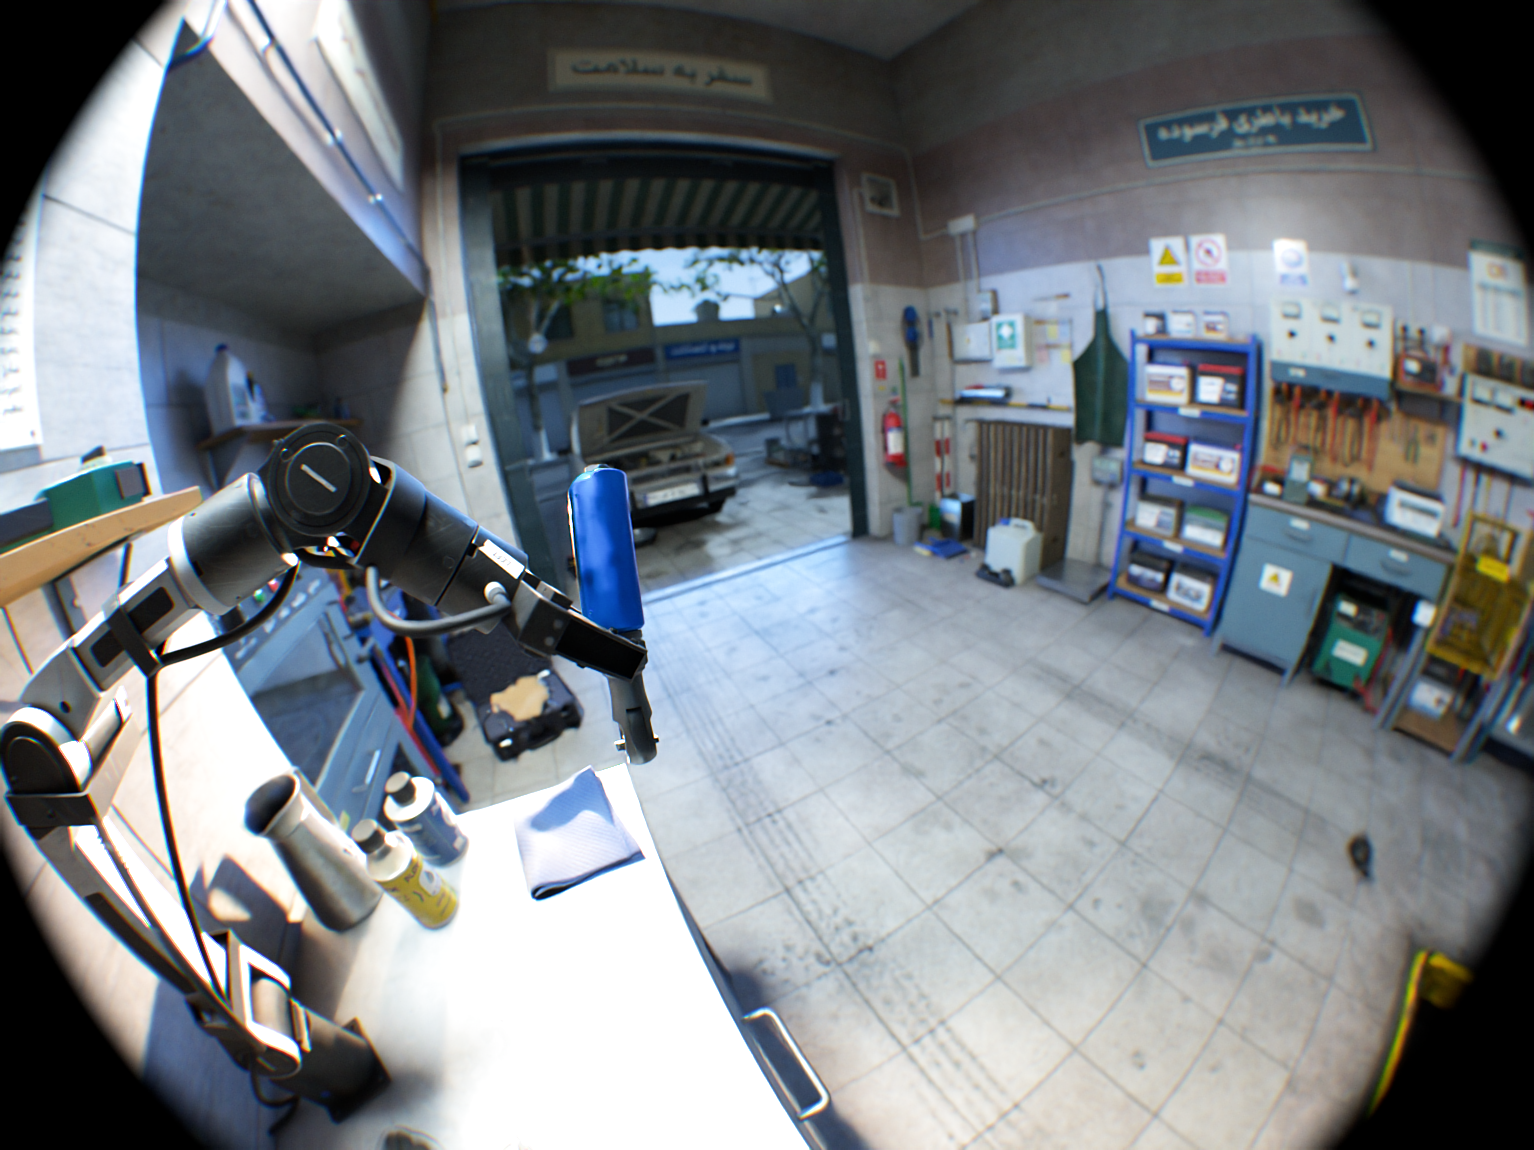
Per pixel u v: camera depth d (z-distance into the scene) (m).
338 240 0.863
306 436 0.147
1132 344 1.746
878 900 1.031
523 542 2.540
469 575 0.217
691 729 1.828
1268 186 0.900
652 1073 0.212
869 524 3.736
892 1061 0.602
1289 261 0.994
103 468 0.103
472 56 1.295
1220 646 1.637
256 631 0.519
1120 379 2.105
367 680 0.914
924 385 3.453
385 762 0.856
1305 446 1.027
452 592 0.213
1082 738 1.418
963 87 2.046
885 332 3.144
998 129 2.037
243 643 0.472
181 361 0.585
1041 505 2.628
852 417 3.389
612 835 0.460
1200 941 0.595
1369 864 0.423
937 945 0.867
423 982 0.253
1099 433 2.247
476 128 1.528
